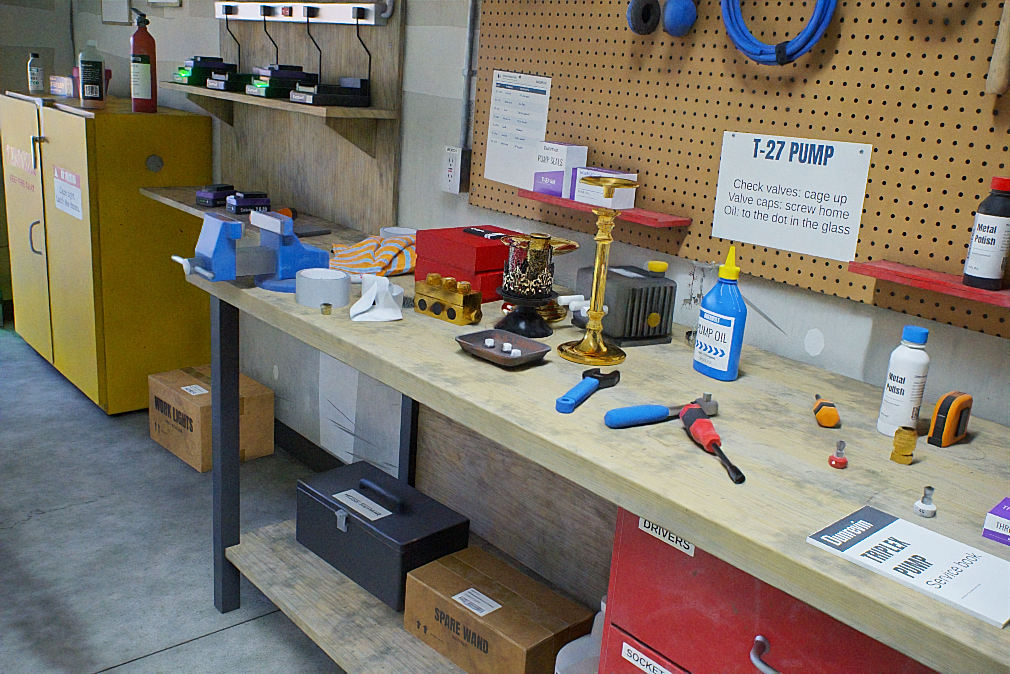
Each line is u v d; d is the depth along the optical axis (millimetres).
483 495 2461
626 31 1929
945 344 1544
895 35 1515
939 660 905
